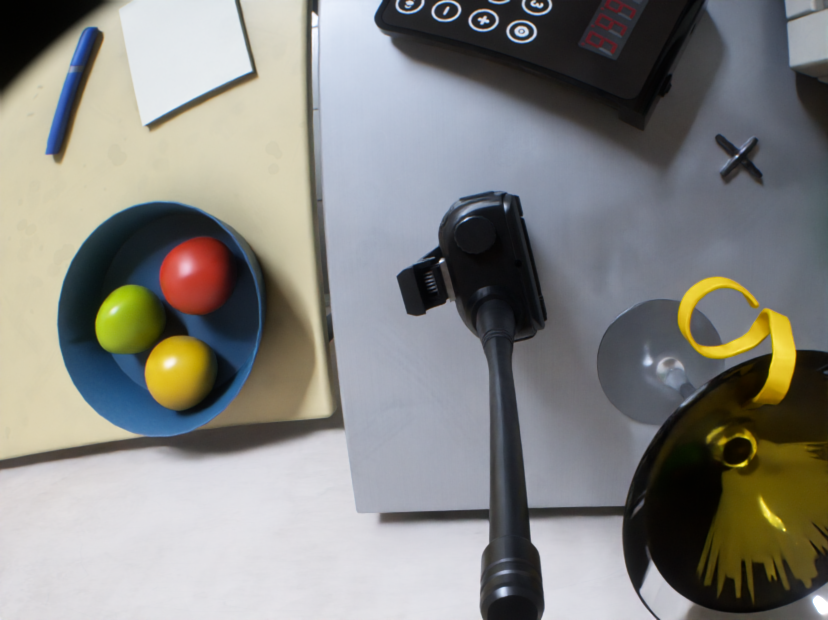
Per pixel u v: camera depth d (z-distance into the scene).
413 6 0.197
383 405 0.342
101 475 0.501
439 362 0.329
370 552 0.378
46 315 0.434
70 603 0.337
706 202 0.276
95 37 0.276
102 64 0.301
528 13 0.197
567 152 0.264
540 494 0.375
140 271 0.423
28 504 0.463
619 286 0.305
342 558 0.374
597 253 0.295
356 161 0.264
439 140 0.260
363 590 0.347
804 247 0.286
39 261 0.402
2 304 0.418
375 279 0.302
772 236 0.284
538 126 0.256
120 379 0.467
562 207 0.281
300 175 0.395
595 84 0.217
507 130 0.257
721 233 0.285
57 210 0.378
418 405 0.343
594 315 0.315
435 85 0.242
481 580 0.079
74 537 0.407
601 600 0.334
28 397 0.478
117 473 0.501
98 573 0.365
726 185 0.269
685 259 0.295
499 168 0.269
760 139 0.251
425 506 0.379
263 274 0.439
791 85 0.229
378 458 0.360
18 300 0.420
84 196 0.376
